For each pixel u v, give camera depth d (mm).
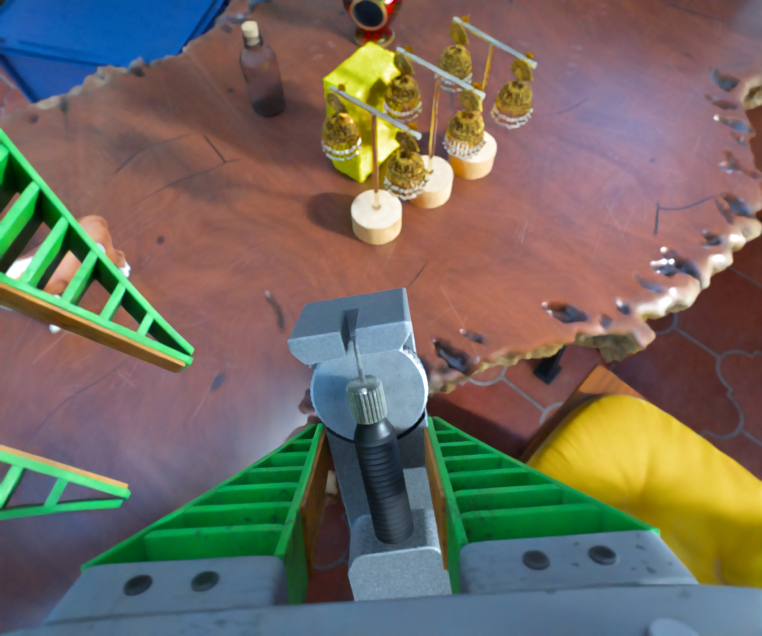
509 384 1258
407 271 494
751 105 658
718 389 1247
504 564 84
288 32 663
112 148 569
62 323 123
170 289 485
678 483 643
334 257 501
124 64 1325
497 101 451
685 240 511
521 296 481
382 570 147
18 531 387
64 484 108
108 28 1394
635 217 524
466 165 530
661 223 520
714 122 587
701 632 61
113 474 406
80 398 435
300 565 105
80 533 386
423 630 63
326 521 1111
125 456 413
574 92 610
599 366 790
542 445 697
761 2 693
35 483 403
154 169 554
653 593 68
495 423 1210
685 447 662
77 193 539
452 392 1245
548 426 748
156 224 520
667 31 664
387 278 490
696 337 1312
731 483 640
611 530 98
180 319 470
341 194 537
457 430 145
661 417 690
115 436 420
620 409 691
